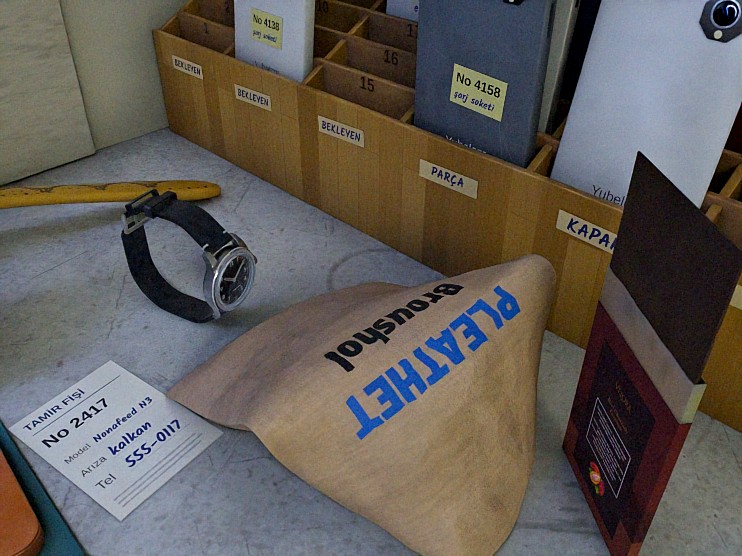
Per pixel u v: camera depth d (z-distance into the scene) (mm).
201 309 396
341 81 452
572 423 303
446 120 384
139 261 398
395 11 465
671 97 310
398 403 259
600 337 268
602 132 336
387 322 279
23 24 483
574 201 336
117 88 567
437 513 260
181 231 470
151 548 275
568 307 367
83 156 558
